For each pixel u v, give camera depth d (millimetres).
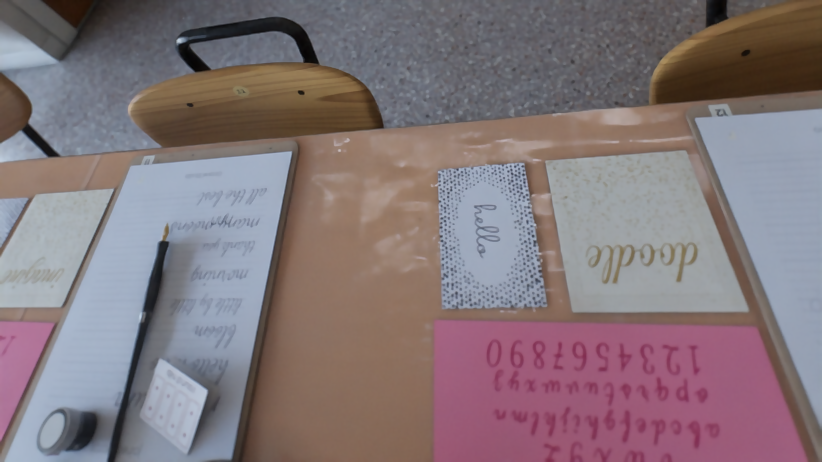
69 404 440
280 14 1900
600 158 457
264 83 652
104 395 436
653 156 444
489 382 369
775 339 339
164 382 418
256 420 396
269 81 647
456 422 359
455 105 1403
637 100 1260
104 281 512
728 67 526
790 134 421
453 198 471
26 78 2092
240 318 448
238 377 416
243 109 699
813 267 358
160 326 464
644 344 359
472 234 444
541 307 393
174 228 531
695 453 315
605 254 403
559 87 1348
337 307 436
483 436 350
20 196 634
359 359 405
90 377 450
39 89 2014
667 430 326
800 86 559
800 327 338
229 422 396
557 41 1452
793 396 321
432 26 1633
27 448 425
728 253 382
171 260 507
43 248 567
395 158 519
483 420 356
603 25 1444
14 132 995
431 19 1656
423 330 406
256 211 517
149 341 457
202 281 482
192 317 461
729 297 363
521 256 421
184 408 403
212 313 458
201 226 523
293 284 461
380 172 513
